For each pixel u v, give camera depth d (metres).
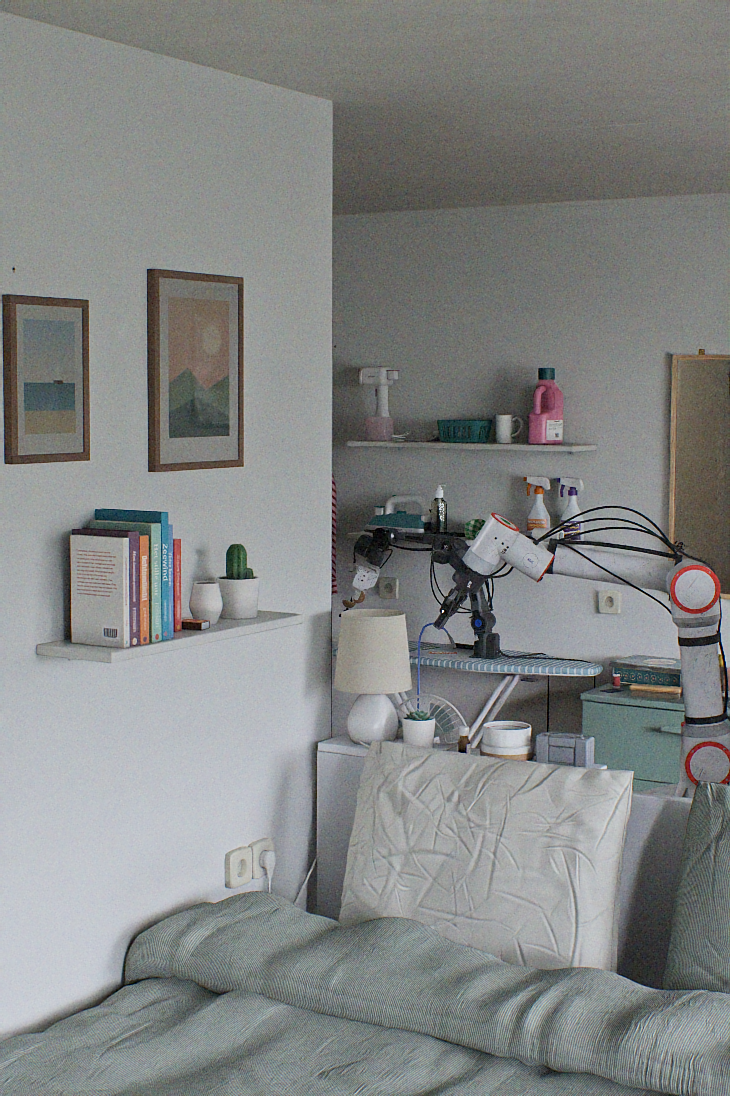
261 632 3.705
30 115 3.002
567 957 3.308
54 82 3.050
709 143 4.465
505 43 3.189
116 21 3.008
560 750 3.611
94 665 3.229
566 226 5.882
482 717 5.853
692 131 4.260
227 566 3.447
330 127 3.837
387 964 3.103
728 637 5.686
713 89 3.662
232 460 3.547
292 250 3.732
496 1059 2.890
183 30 3.084
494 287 6.045
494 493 6.108
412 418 6.263
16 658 3.044
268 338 3.670
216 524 3.543
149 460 3.335
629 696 5.452
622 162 4.850
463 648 6.042
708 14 2.929
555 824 3.362
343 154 4.716
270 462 3.701
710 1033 2.782
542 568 4.074
